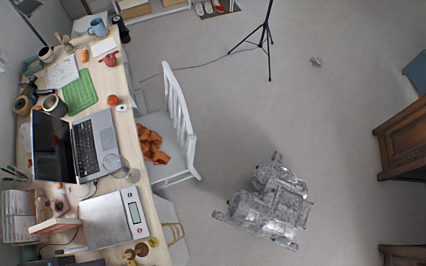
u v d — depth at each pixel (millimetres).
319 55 2051
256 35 2159
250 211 1259
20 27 1218
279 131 1746
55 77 1114
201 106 1851
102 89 1069
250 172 1628
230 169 1642
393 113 1780
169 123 1298
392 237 1363
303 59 2029
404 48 2119
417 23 2328
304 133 1732
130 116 1003
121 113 1011
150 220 826
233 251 1415
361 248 1357
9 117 981
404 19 2346
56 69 1137
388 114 1778
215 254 1411
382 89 1887
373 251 1338
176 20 2278
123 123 991
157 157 1186
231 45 2108
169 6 2309
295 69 1982
